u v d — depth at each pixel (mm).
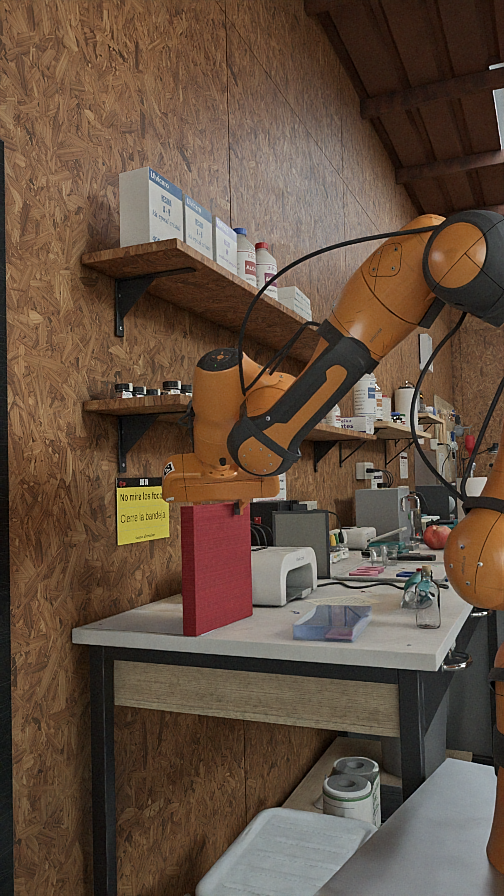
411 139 3881
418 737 1023
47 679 1175
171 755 1538
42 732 1158
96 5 1386
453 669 1227
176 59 1689
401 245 861
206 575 1171
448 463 5833
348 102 3243
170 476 1159
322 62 2868
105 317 1372
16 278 1144
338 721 1101
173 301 1590
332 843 1430
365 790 1648
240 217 2014
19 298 1148
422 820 879
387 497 2701
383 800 2036
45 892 1150
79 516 1272
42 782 1153
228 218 1936
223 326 1862
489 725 2515
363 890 733
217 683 1183
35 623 1153
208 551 1179
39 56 1219
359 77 3296
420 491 3978
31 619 1145
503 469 761
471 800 929
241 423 987
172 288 1483
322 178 2801
